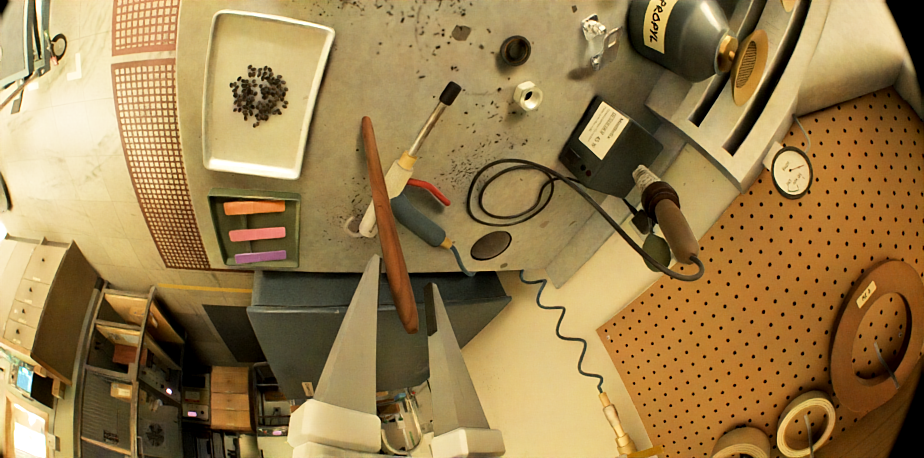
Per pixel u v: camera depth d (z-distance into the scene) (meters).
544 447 0.615
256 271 0.440
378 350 0.637
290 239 0.341
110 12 0.274
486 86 0.275
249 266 0.335
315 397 0.073
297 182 0.289
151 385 1.021
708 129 0.250
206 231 0.284
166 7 0.435
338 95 0.236
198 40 0.140
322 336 0.506
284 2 0.154
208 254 0.310
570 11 0.223
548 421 0.624
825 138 0.124
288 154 0.257
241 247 0.320
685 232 0.185
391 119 0.273
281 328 0.443
